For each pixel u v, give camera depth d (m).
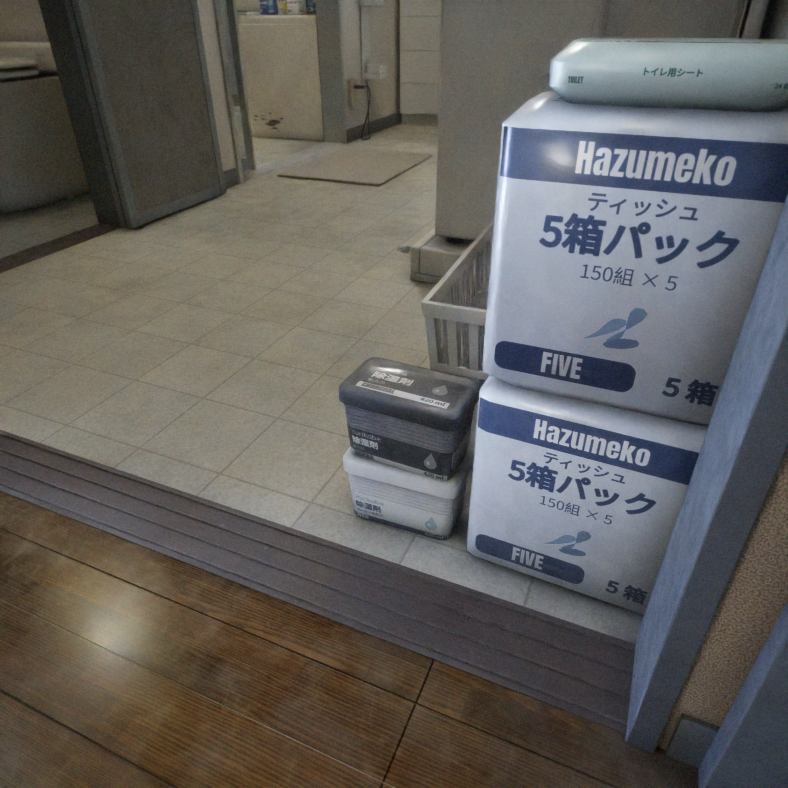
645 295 0.477
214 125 2.051
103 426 0.965
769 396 0.339
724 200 0.422
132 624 0.652
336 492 0.829
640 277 0.471
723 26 1.039
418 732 0.552
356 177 2.348
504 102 1.240
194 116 1.961
